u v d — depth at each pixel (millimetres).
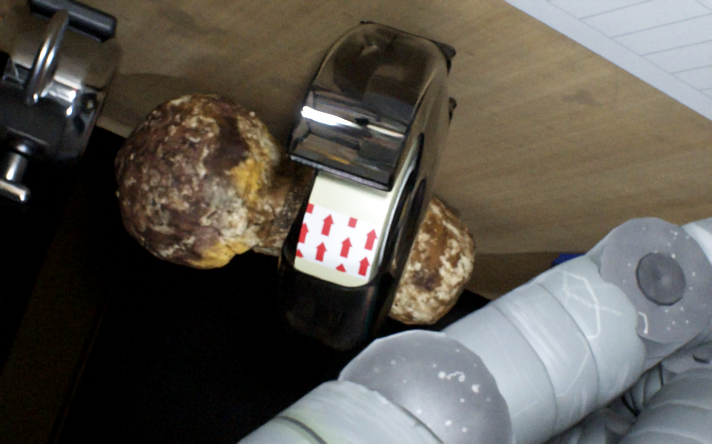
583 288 187
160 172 479
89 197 3849
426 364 175
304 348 1652
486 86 408
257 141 493
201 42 460
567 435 253
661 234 194
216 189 479
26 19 456
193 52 473
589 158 435
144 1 441
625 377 188
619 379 188
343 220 381
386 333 1446
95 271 3837
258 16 419
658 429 189
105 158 3872
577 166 446
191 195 478
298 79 462
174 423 2026
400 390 173
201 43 461
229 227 486
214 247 488
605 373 186
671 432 189
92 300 3827
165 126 486
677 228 195
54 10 461
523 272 598
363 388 173
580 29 346
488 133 446
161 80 517
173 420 2037
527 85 396
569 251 542
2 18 508
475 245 583
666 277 191
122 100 562
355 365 180
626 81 368
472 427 173
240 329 1912
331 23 404
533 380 180
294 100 484
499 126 436
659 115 382
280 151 500
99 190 3859
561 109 404
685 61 342
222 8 423
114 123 602
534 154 449
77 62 453
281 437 167
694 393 198
